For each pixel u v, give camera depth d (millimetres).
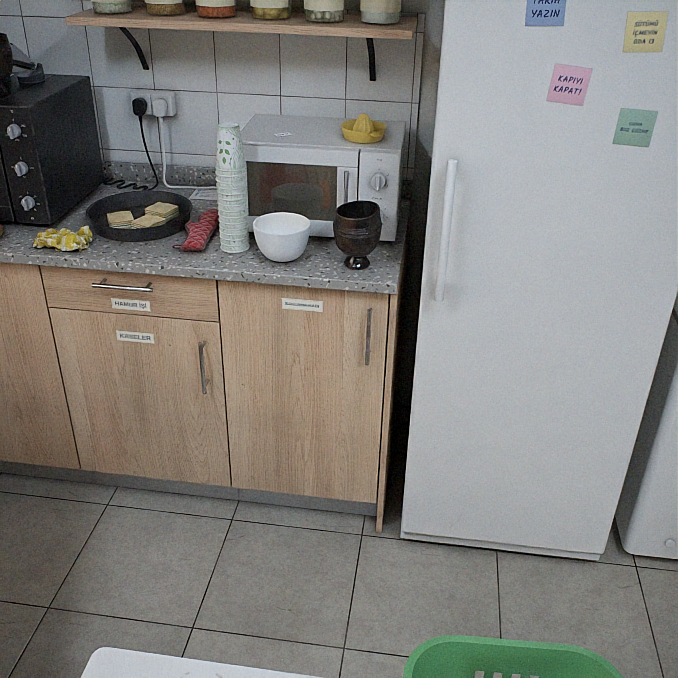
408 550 2334
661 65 1524
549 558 2316
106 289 2072
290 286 1987
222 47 2258
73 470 2543
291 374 2130
